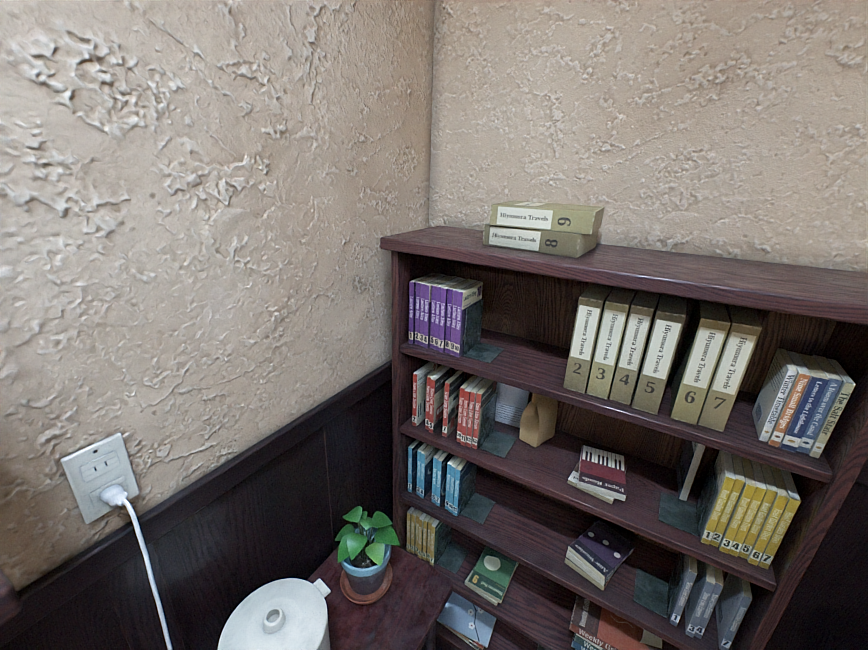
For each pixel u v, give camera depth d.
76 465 0.568
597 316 0.806
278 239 0.776
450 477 1.177
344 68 0.824
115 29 0.507
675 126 0.854
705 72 0.805
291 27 0.705
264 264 0.761
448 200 1.176
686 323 0.929
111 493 0.597
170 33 0.556
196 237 0.643
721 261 0.816
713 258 0.843
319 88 0.782
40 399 0.523
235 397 0.772
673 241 0.919
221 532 0.808
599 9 0.860
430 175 1.181
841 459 0.657
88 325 0.548
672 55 0.822
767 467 0.809
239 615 0.775
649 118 0.872
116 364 0.587
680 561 0.957
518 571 1.334
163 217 0.596
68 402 0.549
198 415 0.715
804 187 0.784
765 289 0.625
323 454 1.031
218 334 0.712
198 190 0.630
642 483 0.996
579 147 0.958
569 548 1.067
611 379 0.836
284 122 0.732
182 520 0.713
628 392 0.830
